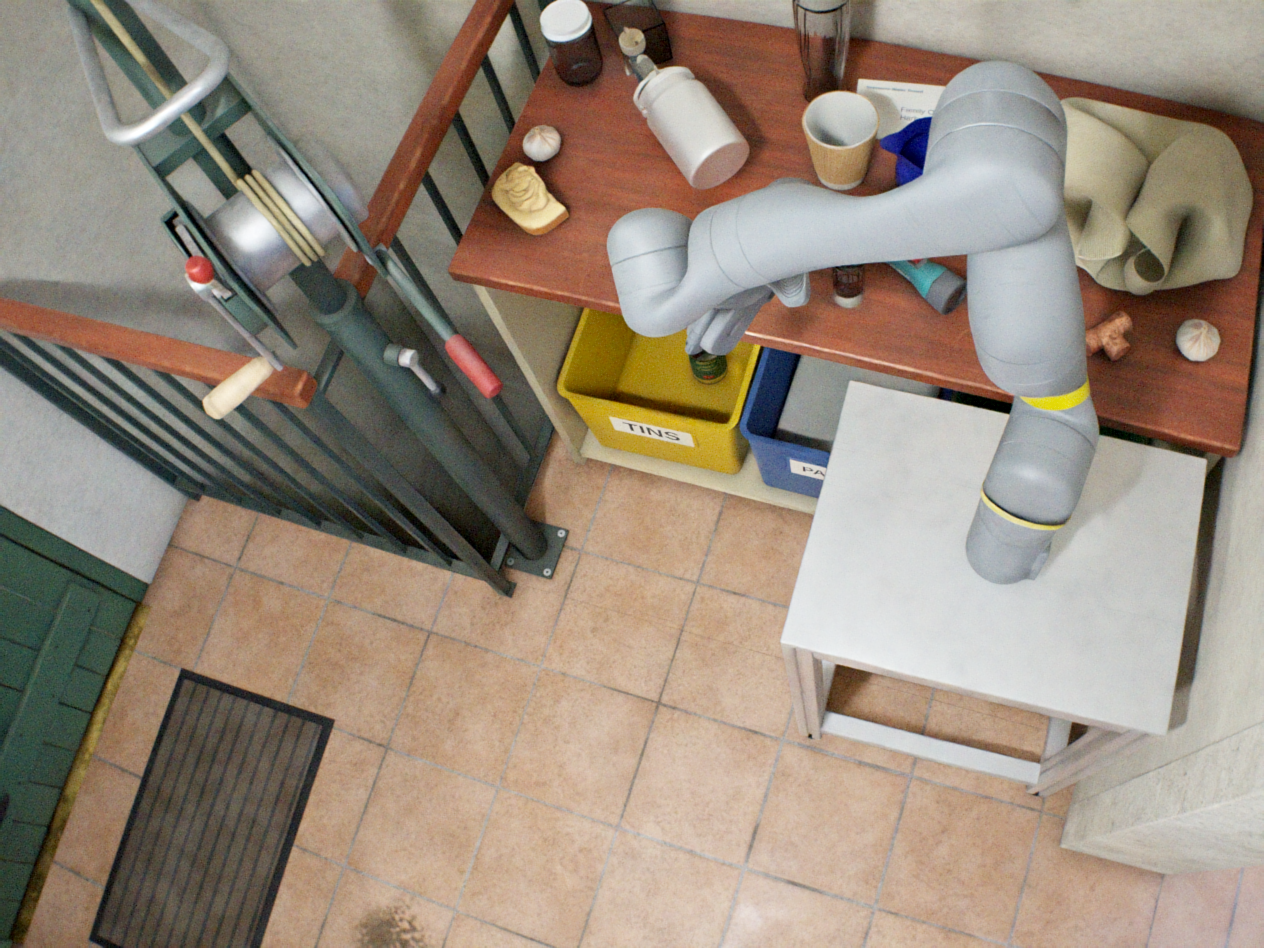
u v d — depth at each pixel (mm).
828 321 1426
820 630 1295
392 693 2159
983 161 636
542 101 1626
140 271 2055
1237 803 1036
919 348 1395
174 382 1515
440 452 1689
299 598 2260
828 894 1917
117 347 1387
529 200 1506
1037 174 634
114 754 2187
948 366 1381
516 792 2057
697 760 2035
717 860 1965
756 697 2064
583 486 2265
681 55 1624
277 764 2128
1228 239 1307
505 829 2034
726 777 2017
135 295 2059
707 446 2035
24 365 1791
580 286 1495
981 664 1255
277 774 2121
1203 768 1165
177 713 2195
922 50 1571
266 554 2307
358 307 1318
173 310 2183
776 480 2093
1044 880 1874
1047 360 830
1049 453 990
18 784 2003
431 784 2082
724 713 2061
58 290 1855
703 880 1955
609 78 1626
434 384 1486
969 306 839
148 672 2245
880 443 1370
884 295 1429
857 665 1308
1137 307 1376
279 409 1451
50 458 1939
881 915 1892
